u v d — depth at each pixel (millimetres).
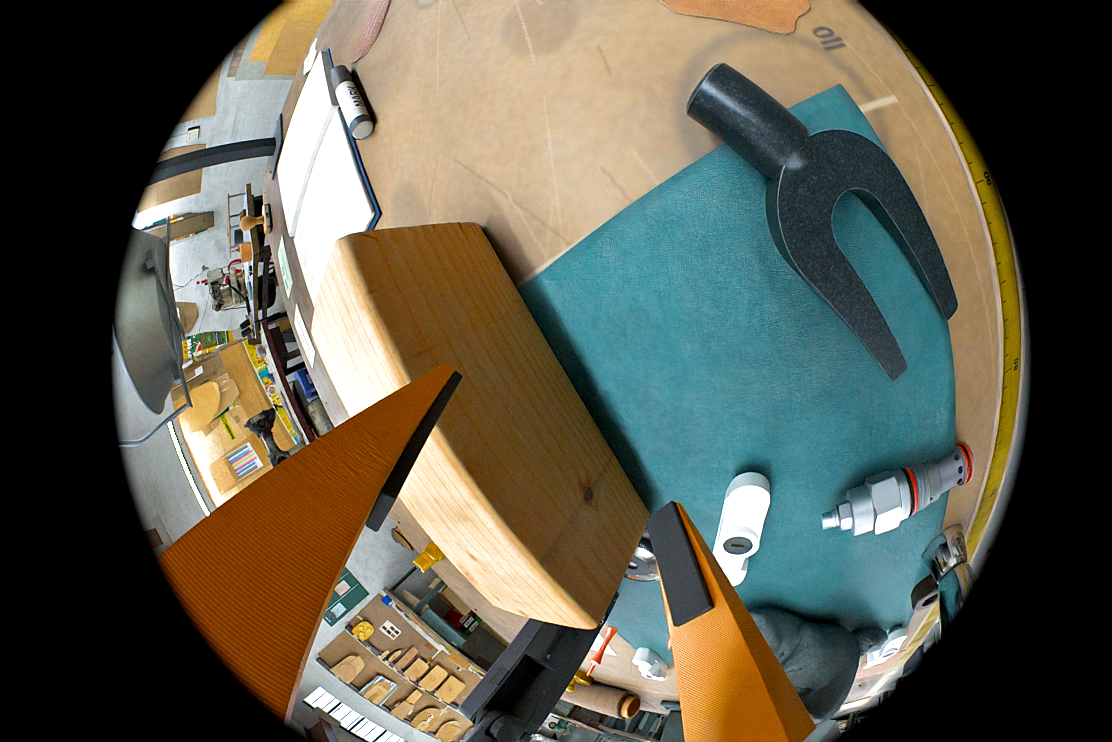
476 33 116
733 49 75
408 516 435
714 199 109
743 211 106
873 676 121
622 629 271
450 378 55
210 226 1503
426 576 2649
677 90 96
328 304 112
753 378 128
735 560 137
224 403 1590
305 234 285
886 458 101
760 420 132
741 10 61
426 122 157
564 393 163
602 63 103
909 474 84
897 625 102
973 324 57
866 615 121
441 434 103
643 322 144
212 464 1327
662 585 60
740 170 99
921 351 80
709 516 165
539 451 135
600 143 122
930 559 78
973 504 62
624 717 358
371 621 1944
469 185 161
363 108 167
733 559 137
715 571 54
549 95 121
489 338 138
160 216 740
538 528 117
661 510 75
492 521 106
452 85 139
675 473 165
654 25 83
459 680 2195
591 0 86
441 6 112
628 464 179
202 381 1436
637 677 342
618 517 157
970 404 64
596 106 114
